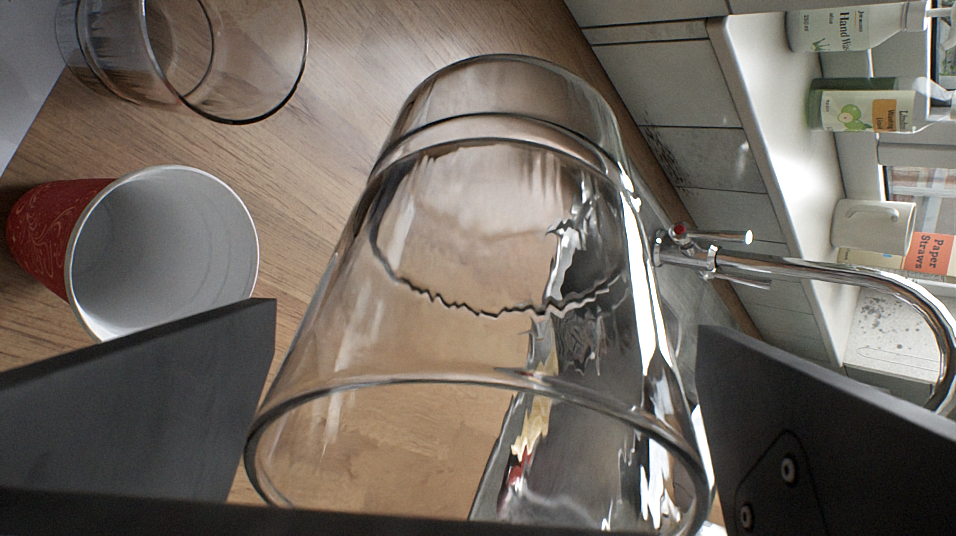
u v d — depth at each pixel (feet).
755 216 3.035
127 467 0.234
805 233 3.148
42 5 1.025
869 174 3.492
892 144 3.226
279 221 1.425
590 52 2.323
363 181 1.594
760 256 2.741
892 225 3.412
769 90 2.362
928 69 2.720
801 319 4.091
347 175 1.553
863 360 4.608
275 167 1.397
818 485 0.241
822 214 3.383
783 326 4.341
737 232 2.594
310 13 1.407
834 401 0.234
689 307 3.476
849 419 0.224
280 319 1.466
